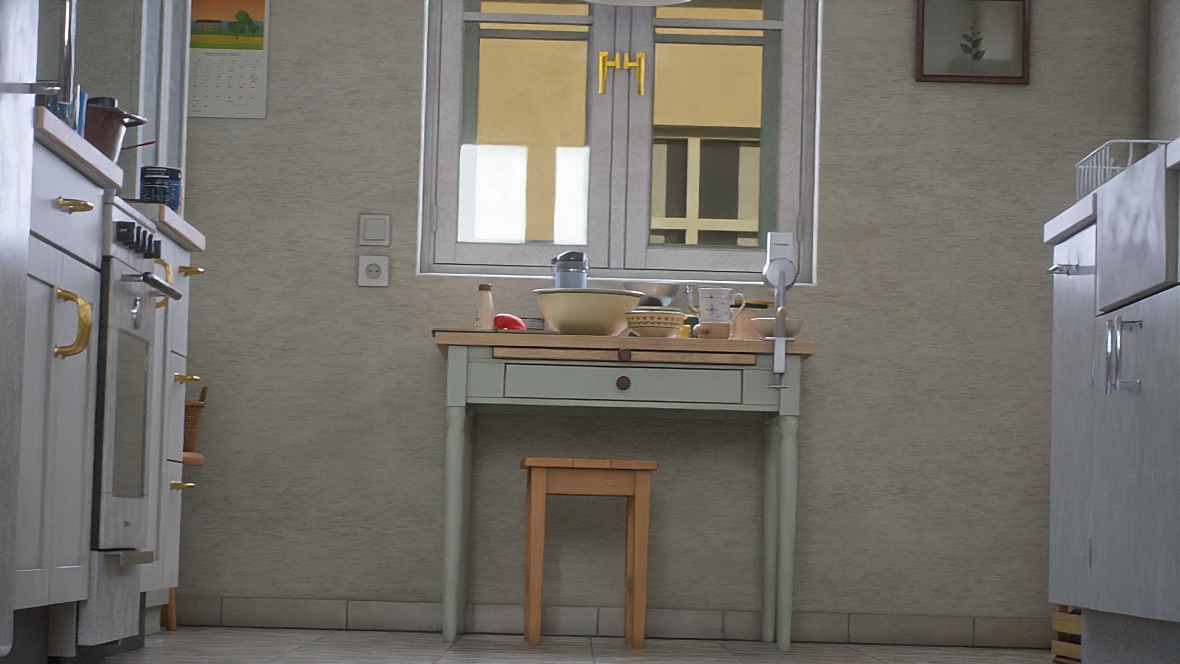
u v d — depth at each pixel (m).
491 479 7.815
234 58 7.885
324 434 7.820
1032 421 7.837
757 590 7.800
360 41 7.895
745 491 7.818
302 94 7.884
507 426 7.825
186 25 7.312
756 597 7.798
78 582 5.136
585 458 7.821
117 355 5.360
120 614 5.548
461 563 7.727
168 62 7.000
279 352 7.835
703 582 7.800
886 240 7.868
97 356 5.294
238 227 7.857
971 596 7.803
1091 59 7.906
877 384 7.840
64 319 4.921
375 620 7.779
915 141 7.887
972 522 7.816
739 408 7.193
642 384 7.193
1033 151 7.887
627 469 7.118
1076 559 5.425
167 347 6.174
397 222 7.861
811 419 7.833
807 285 7.859
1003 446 7.831
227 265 7.850
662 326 7.232
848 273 7.861
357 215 7.862
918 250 7.866
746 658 6.691
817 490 7.819
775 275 7.179
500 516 7.808
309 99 7.883
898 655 7.111
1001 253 7.867
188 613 7.776
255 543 7.799
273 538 7.800
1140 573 4.814
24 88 4.396
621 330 7.396
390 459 7.817
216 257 7.851
